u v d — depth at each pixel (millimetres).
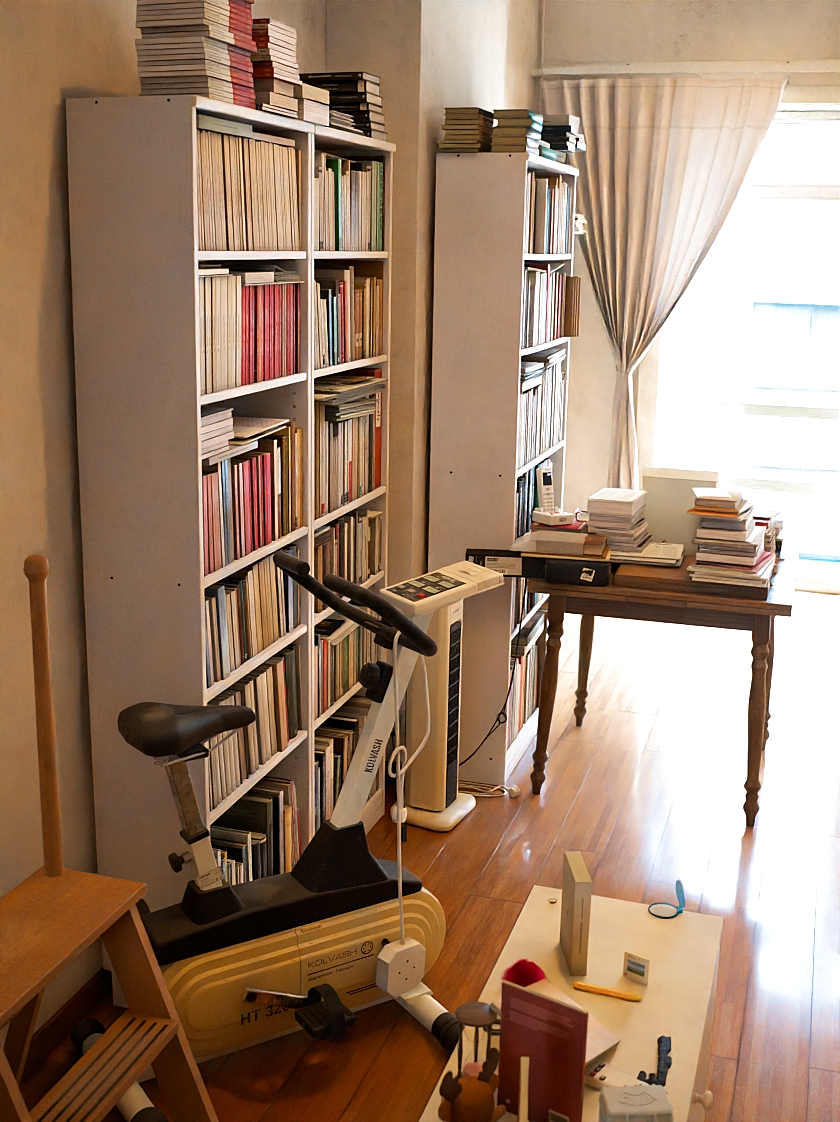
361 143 3356
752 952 3306
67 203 2641
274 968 2733
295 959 2761
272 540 3100
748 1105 2700
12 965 1918
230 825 3260
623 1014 2192
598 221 6482
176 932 2631
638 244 6446
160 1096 2699
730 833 3991
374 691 2815
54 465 2685
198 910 2658
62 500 2725
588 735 4784
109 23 2725
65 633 2781
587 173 6400
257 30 2748
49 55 2530
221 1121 2625
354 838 2839
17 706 2629
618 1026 2157
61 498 2721
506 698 4248
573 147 4387
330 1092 2726
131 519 2723
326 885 2799
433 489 4166
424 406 4126
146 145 2530
